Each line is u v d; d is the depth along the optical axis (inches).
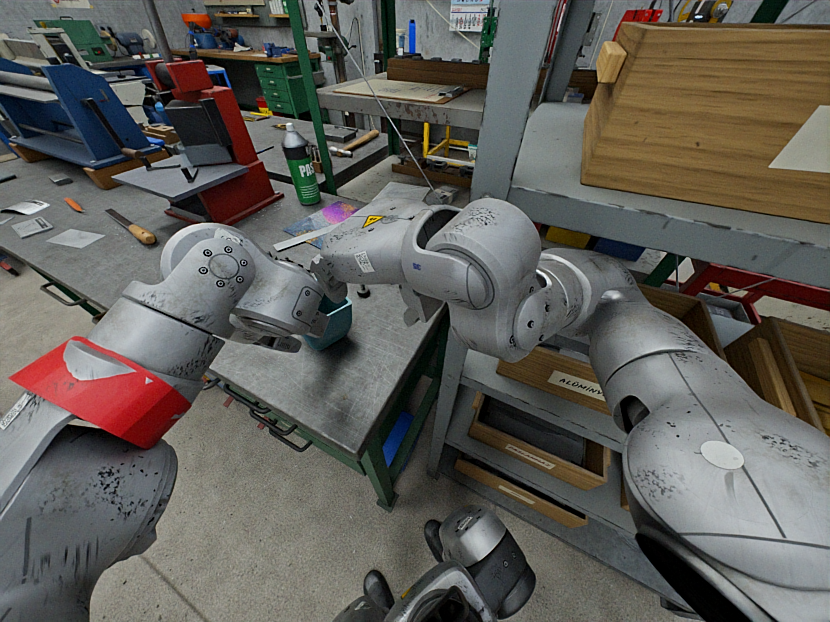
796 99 6.80
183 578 35.01
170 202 30.34
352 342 19.11
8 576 4.25
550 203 9.62
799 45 6.30
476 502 40.61
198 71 24.74
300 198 32.14
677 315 20.68
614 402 6.84
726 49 6.72
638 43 7.58
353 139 49.82
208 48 156.10
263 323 7.72
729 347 20.54
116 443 5.73
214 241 6.62
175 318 6.32
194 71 24.49
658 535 4.61
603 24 96.43
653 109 7.88
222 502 40.45
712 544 3.91
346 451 14.87
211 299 6.45
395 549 37.00
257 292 7.36
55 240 27.37
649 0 89.08
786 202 8.07
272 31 147.78
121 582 34.73
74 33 115.44
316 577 35.13
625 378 6.69
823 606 3.32
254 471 43.21
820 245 7.35
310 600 33.75
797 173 7.61
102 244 26.99
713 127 7.66
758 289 23.67
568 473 25.28
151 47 144.48
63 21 112.20
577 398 17.83
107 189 35.16
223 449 45.36
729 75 6.96
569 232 28.46
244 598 33.84
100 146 34.18
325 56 144.08
